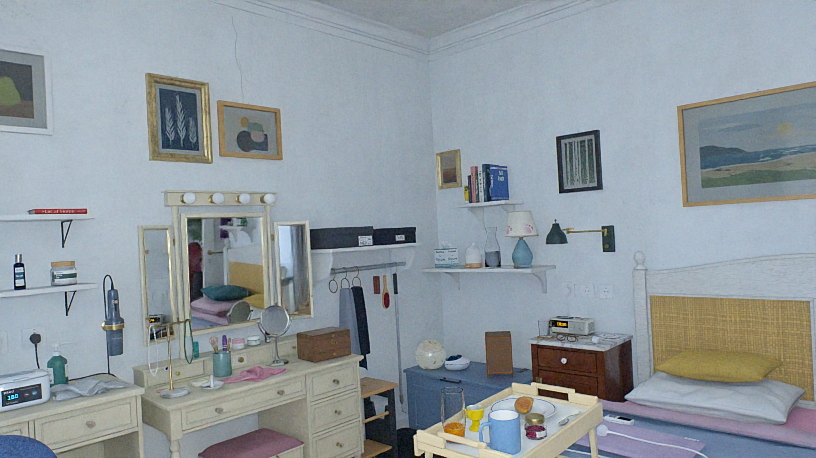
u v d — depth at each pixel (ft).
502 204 11.337
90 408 6.408
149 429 8.221
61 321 7.448
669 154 9.575
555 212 11.095
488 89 12.081
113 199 7.992
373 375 11.516
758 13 8.588
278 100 10.104
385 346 11.798
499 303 12.084
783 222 8.468
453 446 4.868
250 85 9.697
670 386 8.195
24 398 6.166
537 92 11.272
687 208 9.407
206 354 8.603
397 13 11.215
